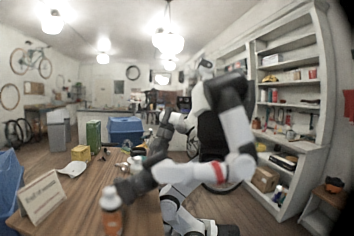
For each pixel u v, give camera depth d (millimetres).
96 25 3111
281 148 1434
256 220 941
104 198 379
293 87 1259
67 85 5792
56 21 2213
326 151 706
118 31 3519
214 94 439
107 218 358
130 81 6797
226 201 1346
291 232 619
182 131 898
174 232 868
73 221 422
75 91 6599
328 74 639
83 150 887
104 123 3136
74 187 644
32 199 391
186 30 3269
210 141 614
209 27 2928
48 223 382
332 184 467
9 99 2768
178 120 729
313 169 729
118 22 3014
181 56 5688
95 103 6960
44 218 400
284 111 1431
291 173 854
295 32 1074
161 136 731
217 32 3111
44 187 464
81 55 5681
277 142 1085
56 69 4846
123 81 6798
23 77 3212
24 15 2126
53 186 509
